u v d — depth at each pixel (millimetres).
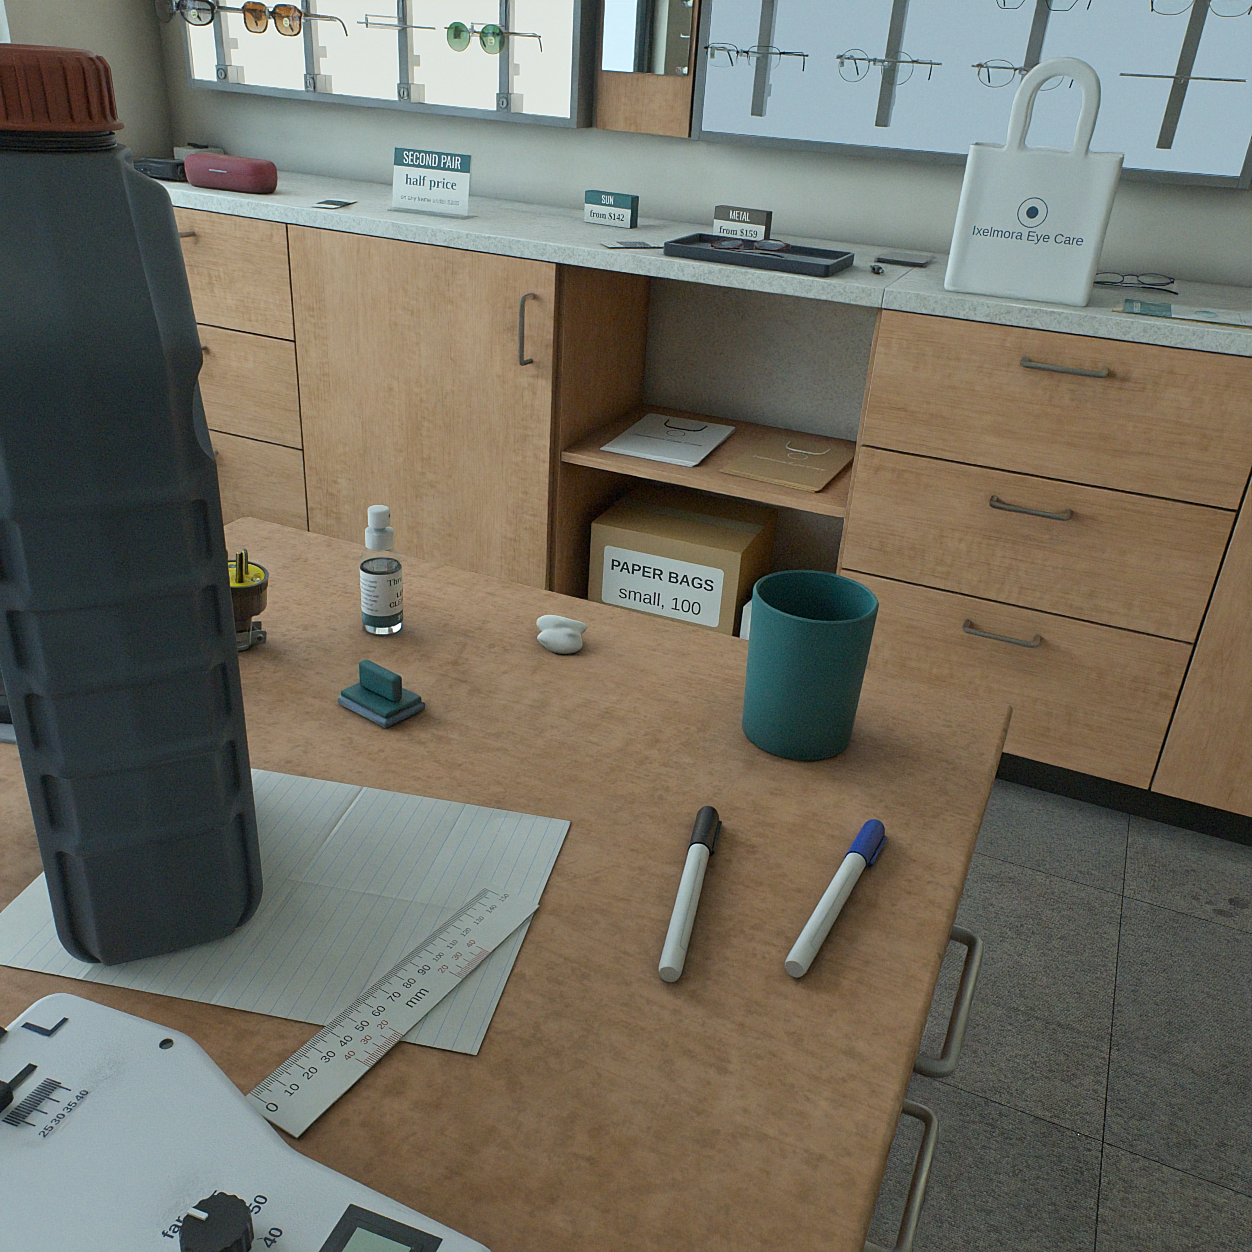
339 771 666
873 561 1941
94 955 514
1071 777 2024
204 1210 347
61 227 421
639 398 2418
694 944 556
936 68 1938
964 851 635
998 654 1917
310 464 2342
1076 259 1685
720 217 2077
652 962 543
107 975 516
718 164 2200
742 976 539
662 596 2236
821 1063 496
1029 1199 1320
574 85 2181
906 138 1997
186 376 429
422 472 2239
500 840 616
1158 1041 1545
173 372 422
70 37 2377
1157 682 1831
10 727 684
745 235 2067
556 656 804
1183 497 1710
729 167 2194
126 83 2522
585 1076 482
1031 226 1686
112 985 512
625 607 2277
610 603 2286
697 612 2222
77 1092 394
